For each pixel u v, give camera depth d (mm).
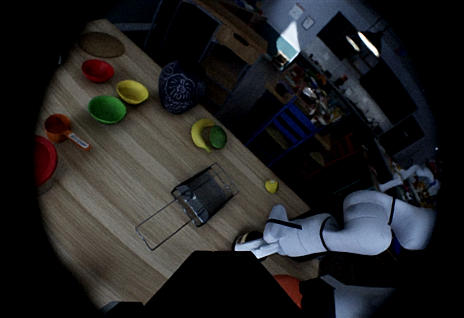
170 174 543
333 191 3214
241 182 704
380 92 4541
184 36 2589
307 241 327
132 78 653
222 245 520
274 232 357
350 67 4778
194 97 606
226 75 2031
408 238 233
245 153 818
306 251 340
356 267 2397
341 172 4002
